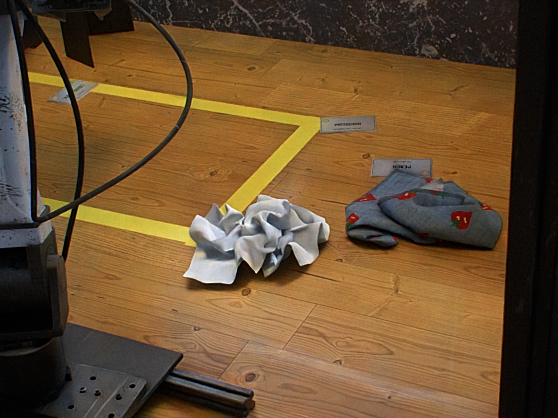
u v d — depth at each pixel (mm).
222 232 1218
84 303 1138
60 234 1260
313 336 1064
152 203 1307
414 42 1615
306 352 1044
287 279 1151
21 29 895
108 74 1648
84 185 1356
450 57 1601
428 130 1420
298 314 1097
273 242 1154
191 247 1217
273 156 1387
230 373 1025
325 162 1365
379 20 1622
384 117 1461
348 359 1030
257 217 1162
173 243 1227
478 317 1072
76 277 1181
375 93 1527
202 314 1108
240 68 1634
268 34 1725
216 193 1317
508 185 1286
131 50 1723
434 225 1174
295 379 1011
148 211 1291
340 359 1031
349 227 1205
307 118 1474
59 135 1481
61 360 957
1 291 909
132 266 1192
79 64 1689
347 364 1024
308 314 1096
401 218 1194
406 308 1093
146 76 1632
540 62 494
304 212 1228
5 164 886
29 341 926
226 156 1397
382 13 1614
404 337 1053
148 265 1192
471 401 969
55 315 921
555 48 497
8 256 914
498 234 1181
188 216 1275
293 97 1534
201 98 1552
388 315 1085
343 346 1048
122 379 972
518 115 513
